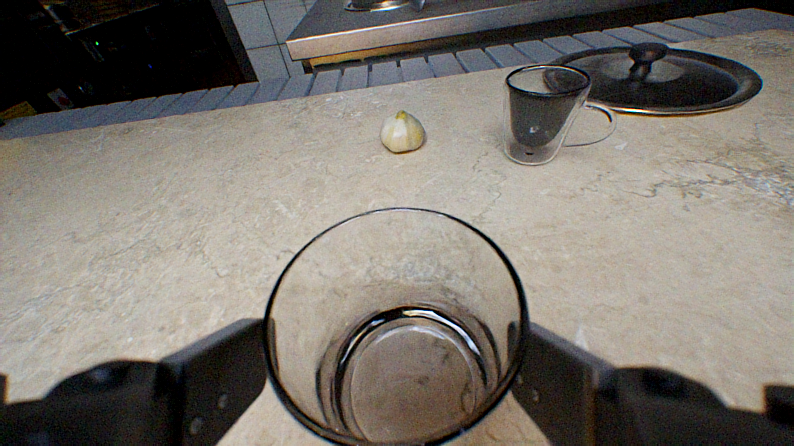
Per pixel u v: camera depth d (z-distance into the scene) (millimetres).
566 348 66
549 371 68
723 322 161
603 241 208
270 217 272
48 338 208
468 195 260
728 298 169
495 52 528
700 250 194
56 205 335
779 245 189
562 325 170
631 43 483
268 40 1227
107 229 290
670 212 219
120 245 270
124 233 282
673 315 167
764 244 191
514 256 208
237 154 368
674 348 155
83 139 469
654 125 302
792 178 228
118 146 432
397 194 274
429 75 488
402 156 319
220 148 386
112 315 215
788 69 350
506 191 258
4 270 266
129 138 448
